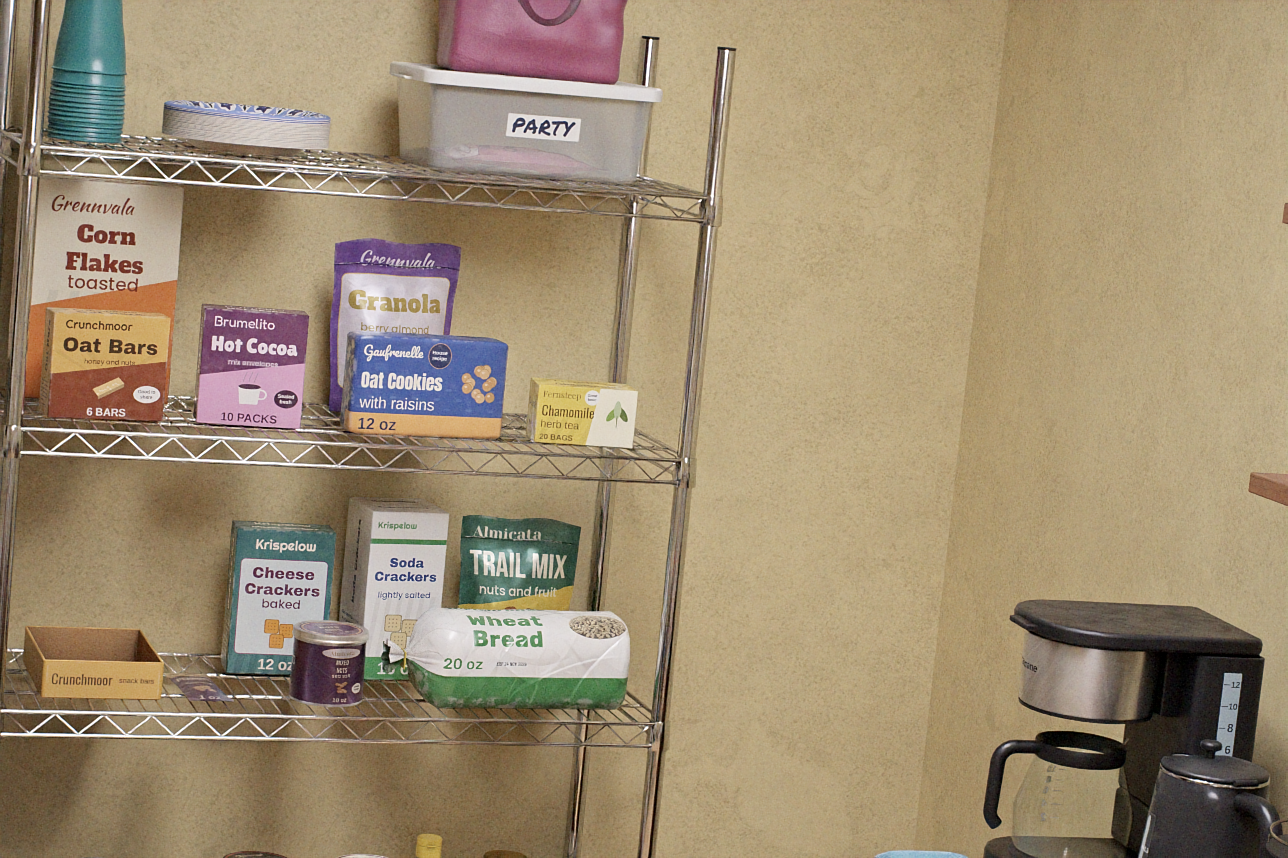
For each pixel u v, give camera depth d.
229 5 4.242
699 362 4.151
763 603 4.623
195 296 4.293
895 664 4.704
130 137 4.218
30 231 3.859
